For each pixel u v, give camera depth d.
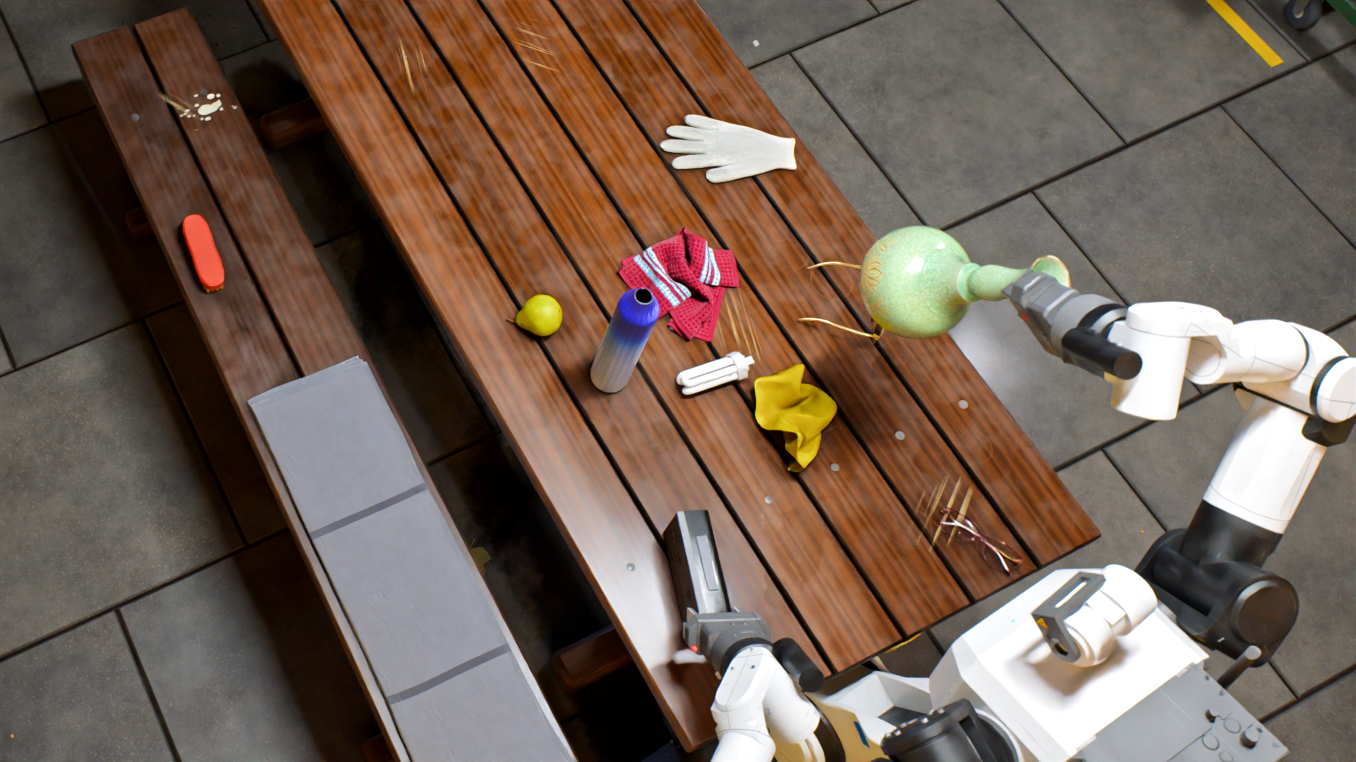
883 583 2.289
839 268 2.571
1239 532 1.744
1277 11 3.827
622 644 2.928
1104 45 3.768
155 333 3.343
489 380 2.460
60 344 3.327
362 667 2.525
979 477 2.378
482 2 2.867
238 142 3.068
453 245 2.590
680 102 2.748
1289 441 1.725
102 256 3.442
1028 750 1.670
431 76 2.775
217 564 3.074
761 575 2.295
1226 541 1.750
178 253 2.933
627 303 2.220
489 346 2.492
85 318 3.360
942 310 2.024
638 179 2.661
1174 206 3.527
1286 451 1.726
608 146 2.697
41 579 3.055
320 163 3.576
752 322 2.517
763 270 2.569
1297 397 1.707
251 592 3.044
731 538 2.325
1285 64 3.741
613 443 2.404
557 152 2.690
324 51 2.803
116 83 3.142
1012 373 3.303
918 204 3.525
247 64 3.724
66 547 3.090
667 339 2.500
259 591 3.045
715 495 2.360
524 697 2.488
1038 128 3.638
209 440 3.212
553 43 2.815
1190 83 3.709
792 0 3.838
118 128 3.083
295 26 2.833
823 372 2.471
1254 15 3.820
